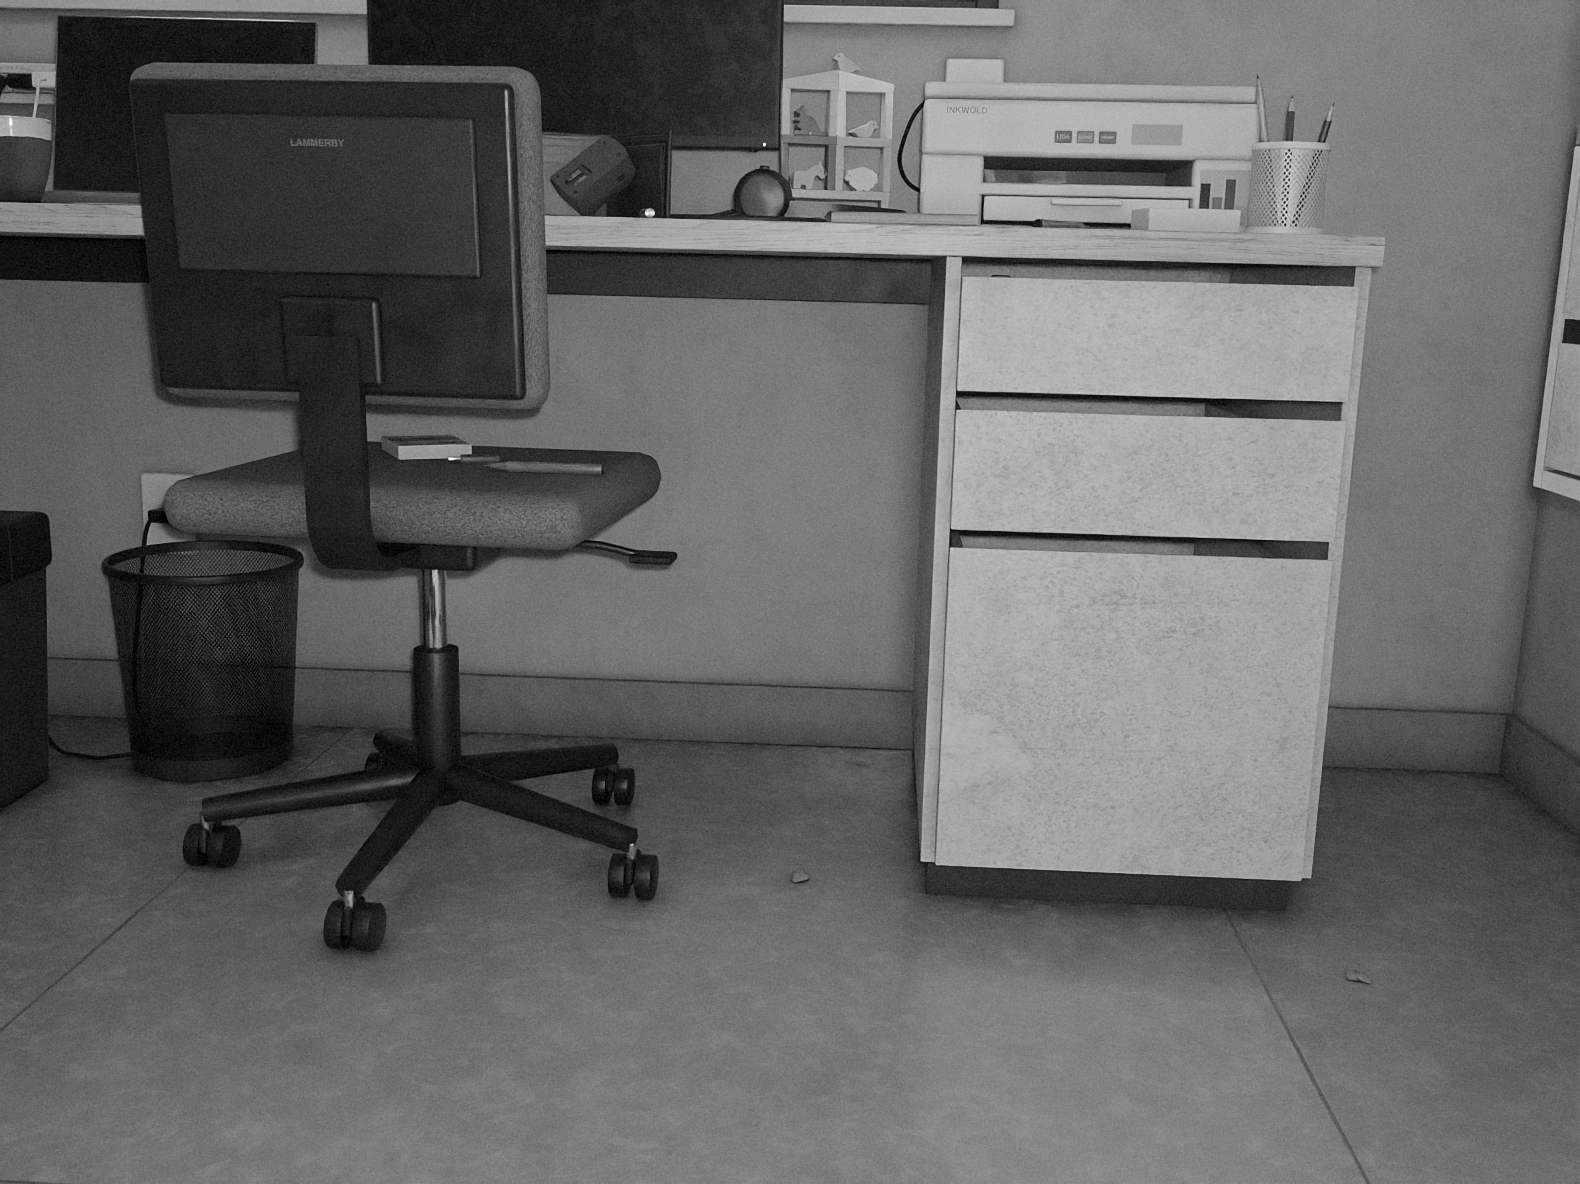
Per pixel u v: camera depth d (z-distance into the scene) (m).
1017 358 1.585
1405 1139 1.301
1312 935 1.701
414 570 2.316
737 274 2.129
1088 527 1.617
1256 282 1.986
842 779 2.179
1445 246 2.143
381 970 1.560
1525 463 2.198
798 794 2.112
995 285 1.571
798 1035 1.450
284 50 1.916
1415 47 2.092
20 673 1.996
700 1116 1.308
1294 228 1.645
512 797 1.775
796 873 1.818
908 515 2.260
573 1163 1.235
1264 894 1.762
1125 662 1.644
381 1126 1.281
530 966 1.578
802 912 1.727
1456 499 2.213
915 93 2.139
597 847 1.903
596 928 1.671
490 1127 1.283
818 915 1.720
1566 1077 1.410
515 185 1.422
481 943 1.628
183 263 1.474
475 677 2.333
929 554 1.783
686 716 2.328
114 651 2.368
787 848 1.915
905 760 2.270
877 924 1.700
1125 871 1.692
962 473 1.612
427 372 1.480
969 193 1.782
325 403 1.480
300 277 1.469
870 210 1.899
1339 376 1.571
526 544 1.562
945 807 1.688
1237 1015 1.512
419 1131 1.275
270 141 1.430
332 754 2.230
